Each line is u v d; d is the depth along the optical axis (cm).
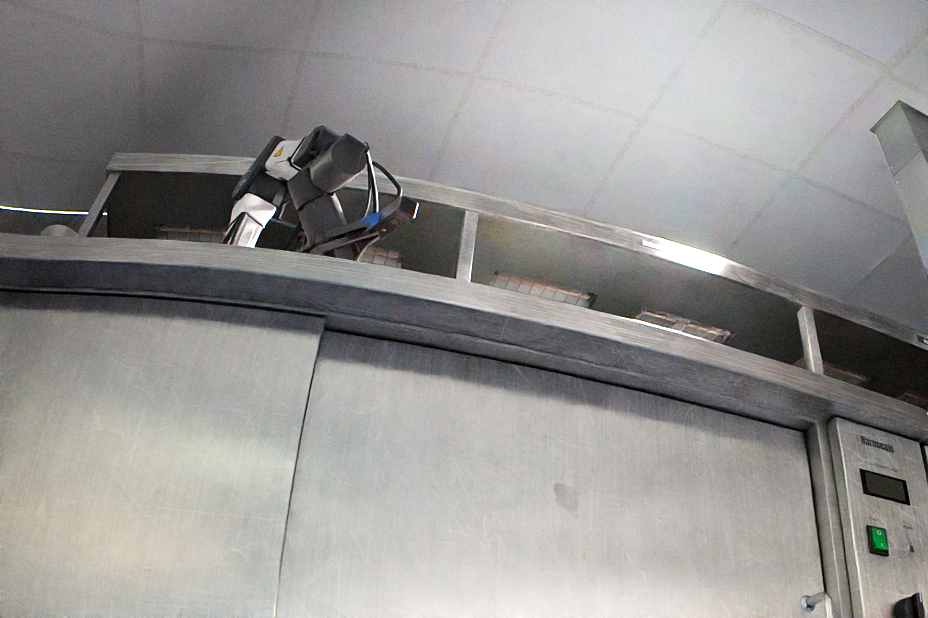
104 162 214.7
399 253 174.1
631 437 98.2
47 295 68.0
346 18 186.3
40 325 66.9
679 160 263.8
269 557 73.0
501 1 190.9
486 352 92.6
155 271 71.6
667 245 180.4
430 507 84.3
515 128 245.4
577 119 243.5
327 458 80.9
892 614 101.0
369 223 96.8
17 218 220.8
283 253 77.7
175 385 73.3
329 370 84.0
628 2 195.3
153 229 146.7
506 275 187.4
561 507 91.0
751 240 304.5
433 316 86.5
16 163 202.7
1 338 64.1
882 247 305.5
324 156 86.3
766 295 191.6
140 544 67.4
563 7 195.9
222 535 71.5
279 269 77.0
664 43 212.4
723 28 205.8
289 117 222.8
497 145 252.4
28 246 63.3
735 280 186.1
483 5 191.6
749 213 290.0
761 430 107.8
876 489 106.8
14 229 219.2
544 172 266.9
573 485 92.6
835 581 102.1
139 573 66.6
